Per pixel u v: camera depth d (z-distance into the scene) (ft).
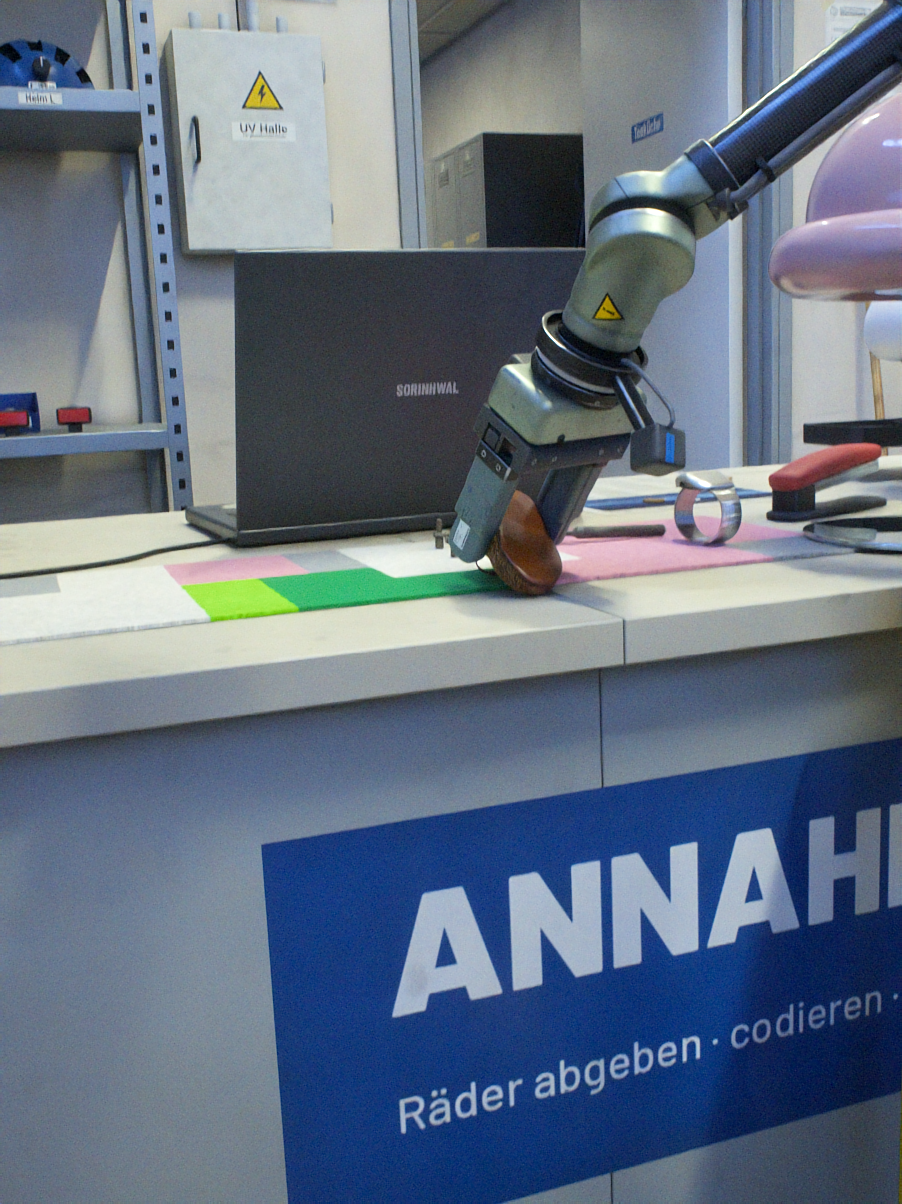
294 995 2.334
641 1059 2.626
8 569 3.315
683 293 11.269
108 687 2.027
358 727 2.296
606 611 2.407
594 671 2.446
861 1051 2.829
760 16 9.953
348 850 2.325
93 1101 2.235
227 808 2.235
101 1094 2.238
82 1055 2.215
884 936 2.799
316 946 2.334
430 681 2.217
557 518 2.784
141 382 8.592
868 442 4.530
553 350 2.419
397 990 2.405
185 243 8.404
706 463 11.170
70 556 3.516
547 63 17.255
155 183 7.191
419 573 2.885
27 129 7.449
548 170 16.232
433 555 3.156
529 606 2.485
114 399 8.620
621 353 2.438
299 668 2.131
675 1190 2.713
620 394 2.401
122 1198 2.282
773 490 3.614
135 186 8.383
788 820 2.659
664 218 2.255
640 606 2.435
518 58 18.132
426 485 3.662
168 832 2.205
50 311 8.392
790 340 10.342
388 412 3.516
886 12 2.166
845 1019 2.798
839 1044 2.804
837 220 2.823
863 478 4.702
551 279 3.540
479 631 2.270
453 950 2.433
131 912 2.205
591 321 2.388
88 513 8.679
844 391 10.633
